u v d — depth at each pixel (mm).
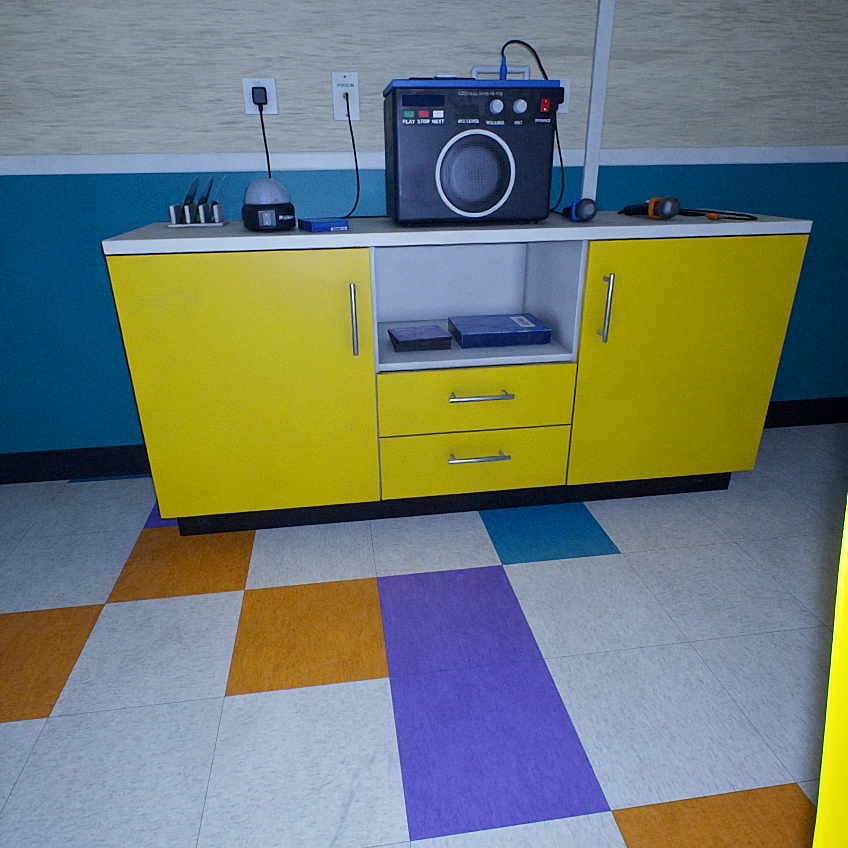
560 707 1076
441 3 1530
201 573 1444
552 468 1594
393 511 1649
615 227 1364
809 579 1394
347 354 1395
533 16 1570
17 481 1868
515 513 1672
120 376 1790
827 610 1297
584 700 1090
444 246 1756
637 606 1317
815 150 1802
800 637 1226
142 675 1157
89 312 1707
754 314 1498
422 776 959
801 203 1868
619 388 1527
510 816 898
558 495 1703
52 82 1484
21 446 1832
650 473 1644
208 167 1598
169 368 1351
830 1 1653
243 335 1345
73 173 1562
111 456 1880
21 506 1741
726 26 1642
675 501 1719
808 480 1821
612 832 875
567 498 1711
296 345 1370
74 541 1575
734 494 1751
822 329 2053
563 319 1536
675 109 1708
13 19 1425
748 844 857
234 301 1313
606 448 1593
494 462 1562
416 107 1293
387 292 1786
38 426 1815
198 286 1290
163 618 1302
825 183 1853
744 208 1849
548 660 1178
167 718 1066
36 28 1438
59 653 1212
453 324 1629
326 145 1622
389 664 1174
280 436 1452
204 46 1497
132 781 957
